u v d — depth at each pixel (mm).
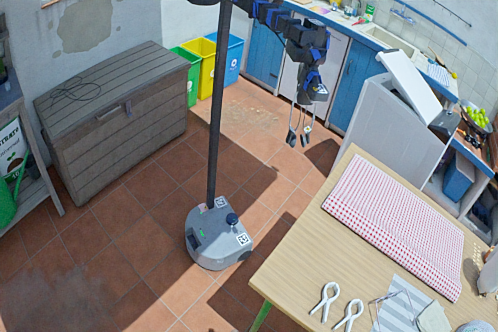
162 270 1477
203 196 1884
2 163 1223
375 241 889
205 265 1492
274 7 705
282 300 741
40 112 1331
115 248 1499
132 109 1660
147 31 2075
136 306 1295
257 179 2062
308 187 2084
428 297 766
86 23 1556
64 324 1082
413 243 912
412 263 826
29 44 1227
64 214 1553
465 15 1724
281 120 2585
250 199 1930
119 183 1826
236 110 2582
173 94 1923
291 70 2584
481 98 1928
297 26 633
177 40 2412
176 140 2203
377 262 859
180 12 2260
